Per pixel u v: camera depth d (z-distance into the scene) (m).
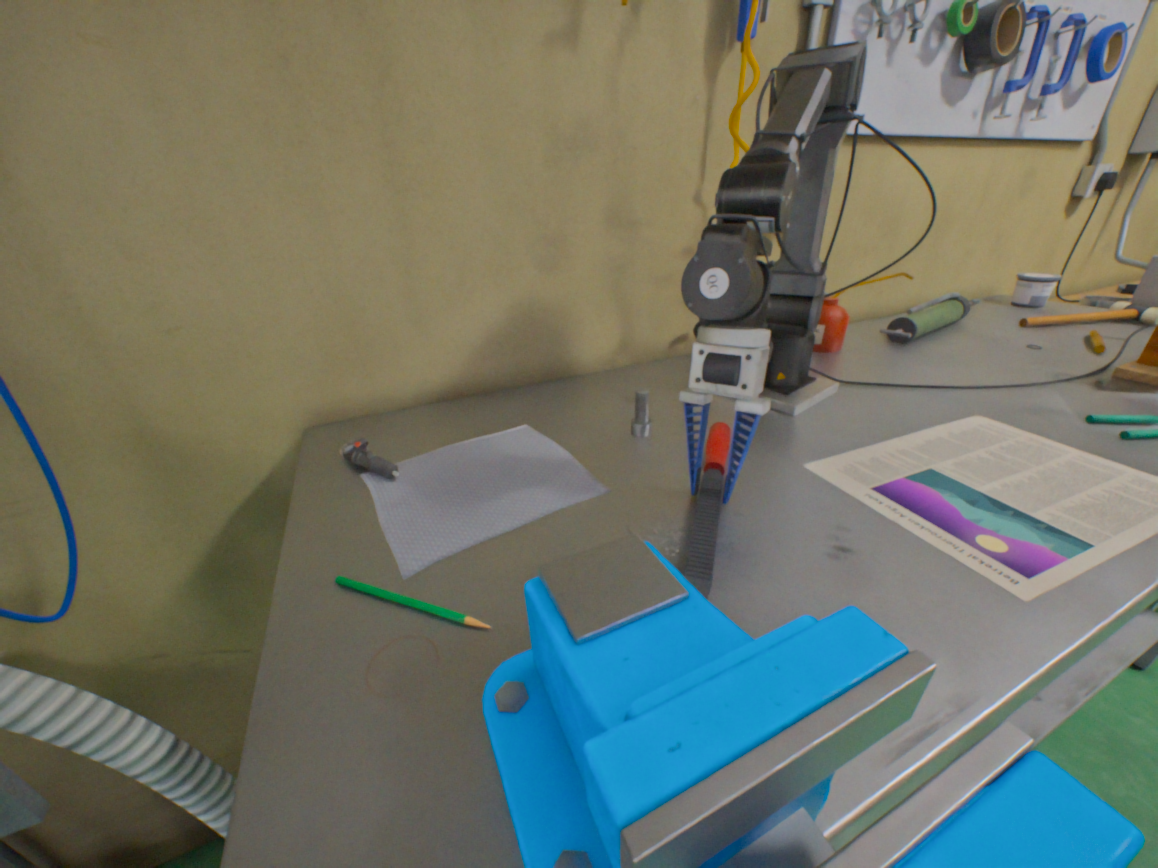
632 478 0.553
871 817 0.262
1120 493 0.494
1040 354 0.903
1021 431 0.625
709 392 0.472
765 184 0.384
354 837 0.247
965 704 0.300
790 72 0.491
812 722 0.146
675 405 0.741
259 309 0.636
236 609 0.798
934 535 0.445
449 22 0.597
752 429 0.454
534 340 0.829
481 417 0.725
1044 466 0.546
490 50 0.628
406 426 0.704
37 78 0.476
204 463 0.685
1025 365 0.851
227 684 0.849
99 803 0.838
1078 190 1.351
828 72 0.474
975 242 1.265
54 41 0.471
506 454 0.615
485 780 0.270
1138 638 1.134
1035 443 0.595
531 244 0.757
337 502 0.529
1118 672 1.058
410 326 0.730
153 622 0.748
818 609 0.372
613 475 0.561
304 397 0.706
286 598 0.401
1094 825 0.121
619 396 0.782
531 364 0.846
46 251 0.528
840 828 0.245
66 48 0.476
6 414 0.570
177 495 0.687
